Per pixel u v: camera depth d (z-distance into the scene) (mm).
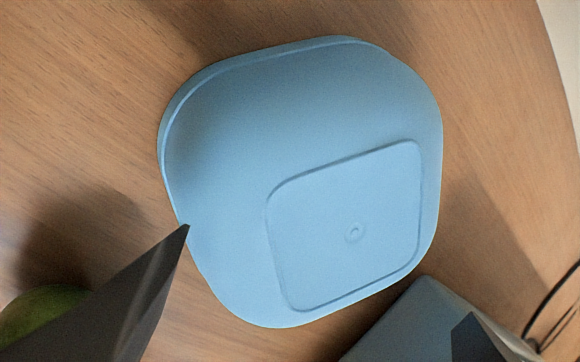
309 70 105
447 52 153
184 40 112
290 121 95
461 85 164
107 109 112
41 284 127
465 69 161
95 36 101
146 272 63
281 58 114
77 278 132
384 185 110
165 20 107
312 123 96
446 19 146
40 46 95
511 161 206
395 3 134
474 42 157
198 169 96
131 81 111
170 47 112
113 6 99
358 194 107
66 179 116
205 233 104
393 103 103
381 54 114
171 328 161
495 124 186
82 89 106
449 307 177
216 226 100
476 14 150
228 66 112
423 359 172
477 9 149
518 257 266
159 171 128
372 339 198
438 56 152
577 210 283
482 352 90
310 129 96
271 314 118
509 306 303
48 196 115
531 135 204
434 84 158
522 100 187
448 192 193
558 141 221
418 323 184
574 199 270
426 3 139
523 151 207
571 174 249
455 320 171
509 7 156
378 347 193
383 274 129
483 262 243
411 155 109
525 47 171
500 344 89
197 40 114
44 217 117
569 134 224
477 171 196
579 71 203
